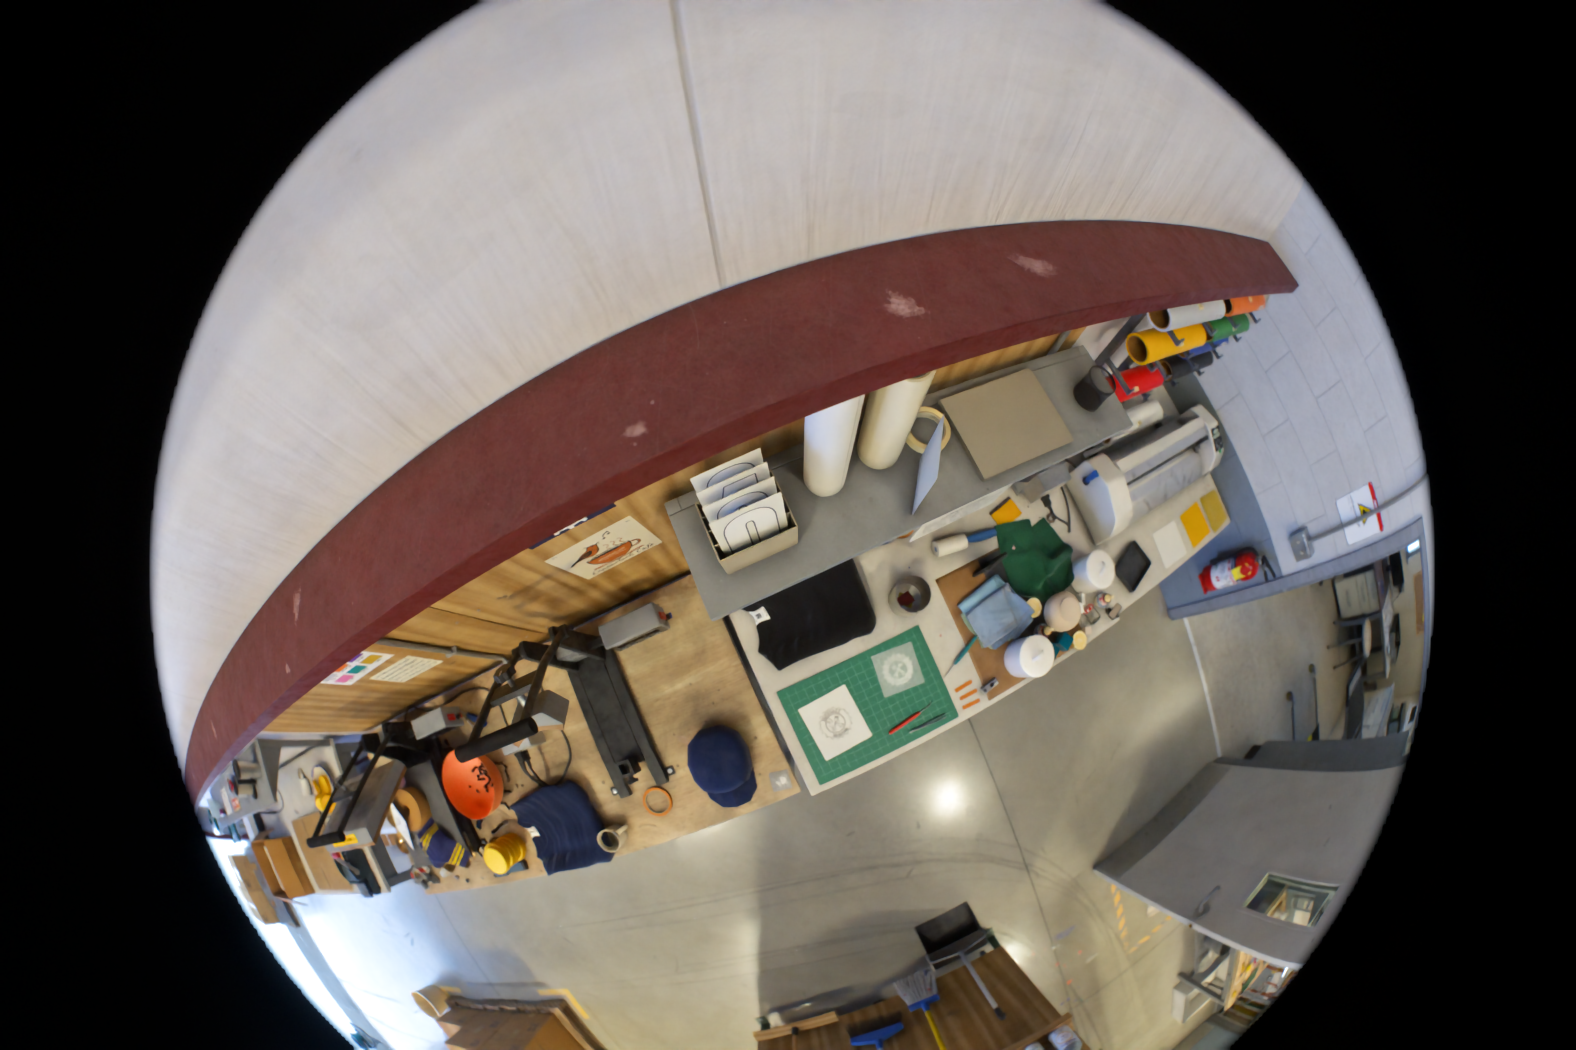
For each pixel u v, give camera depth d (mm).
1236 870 1172
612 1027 1930
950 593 1518
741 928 2111
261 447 317
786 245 570
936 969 1926
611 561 1284
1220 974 1620
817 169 451
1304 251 558
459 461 559
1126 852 2021
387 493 555
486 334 469
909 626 1501
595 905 2124
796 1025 1746
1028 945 2032
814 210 521
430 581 530
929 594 1413
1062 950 2005
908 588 1519
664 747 1555
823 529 1041
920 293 595
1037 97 353
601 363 579
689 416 561
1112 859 2055
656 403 565
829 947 2083
